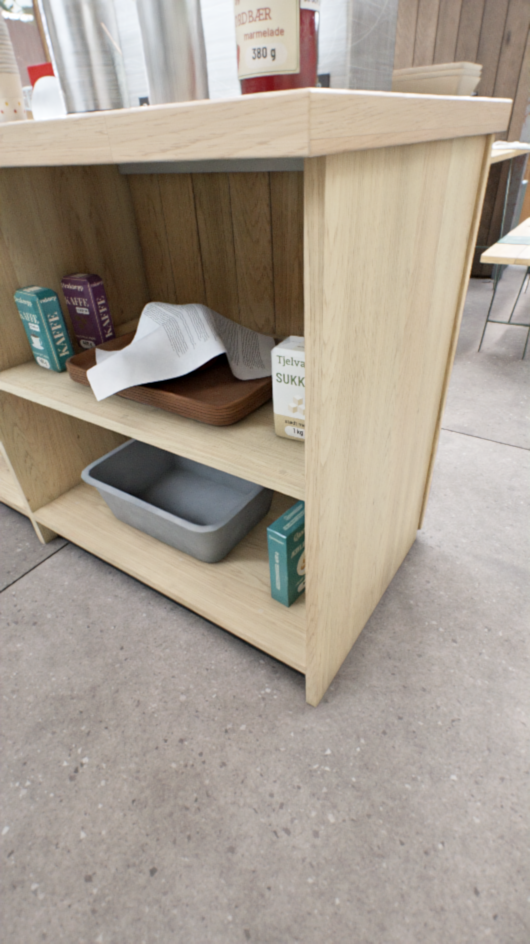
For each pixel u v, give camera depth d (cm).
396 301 63.5
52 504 126.7
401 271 61.8
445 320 86.8
